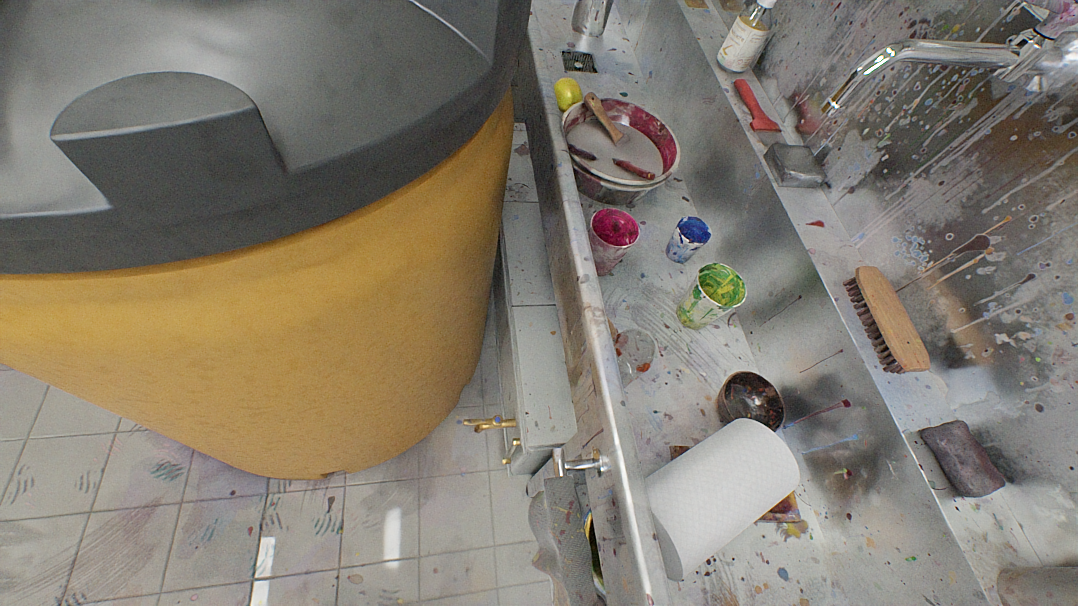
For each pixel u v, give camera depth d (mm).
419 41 435
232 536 1131
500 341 1396
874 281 673
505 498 1284
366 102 400
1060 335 512
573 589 547
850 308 687
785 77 903
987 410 583
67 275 406
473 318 1008
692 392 810
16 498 1096
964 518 545
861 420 648
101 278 411
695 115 1041
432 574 1163
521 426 1033
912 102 663
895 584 605
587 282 627
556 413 1030
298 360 609
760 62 971
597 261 858
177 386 579
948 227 621
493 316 1514
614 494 587
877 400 623
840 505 686
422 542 1195
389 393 878
